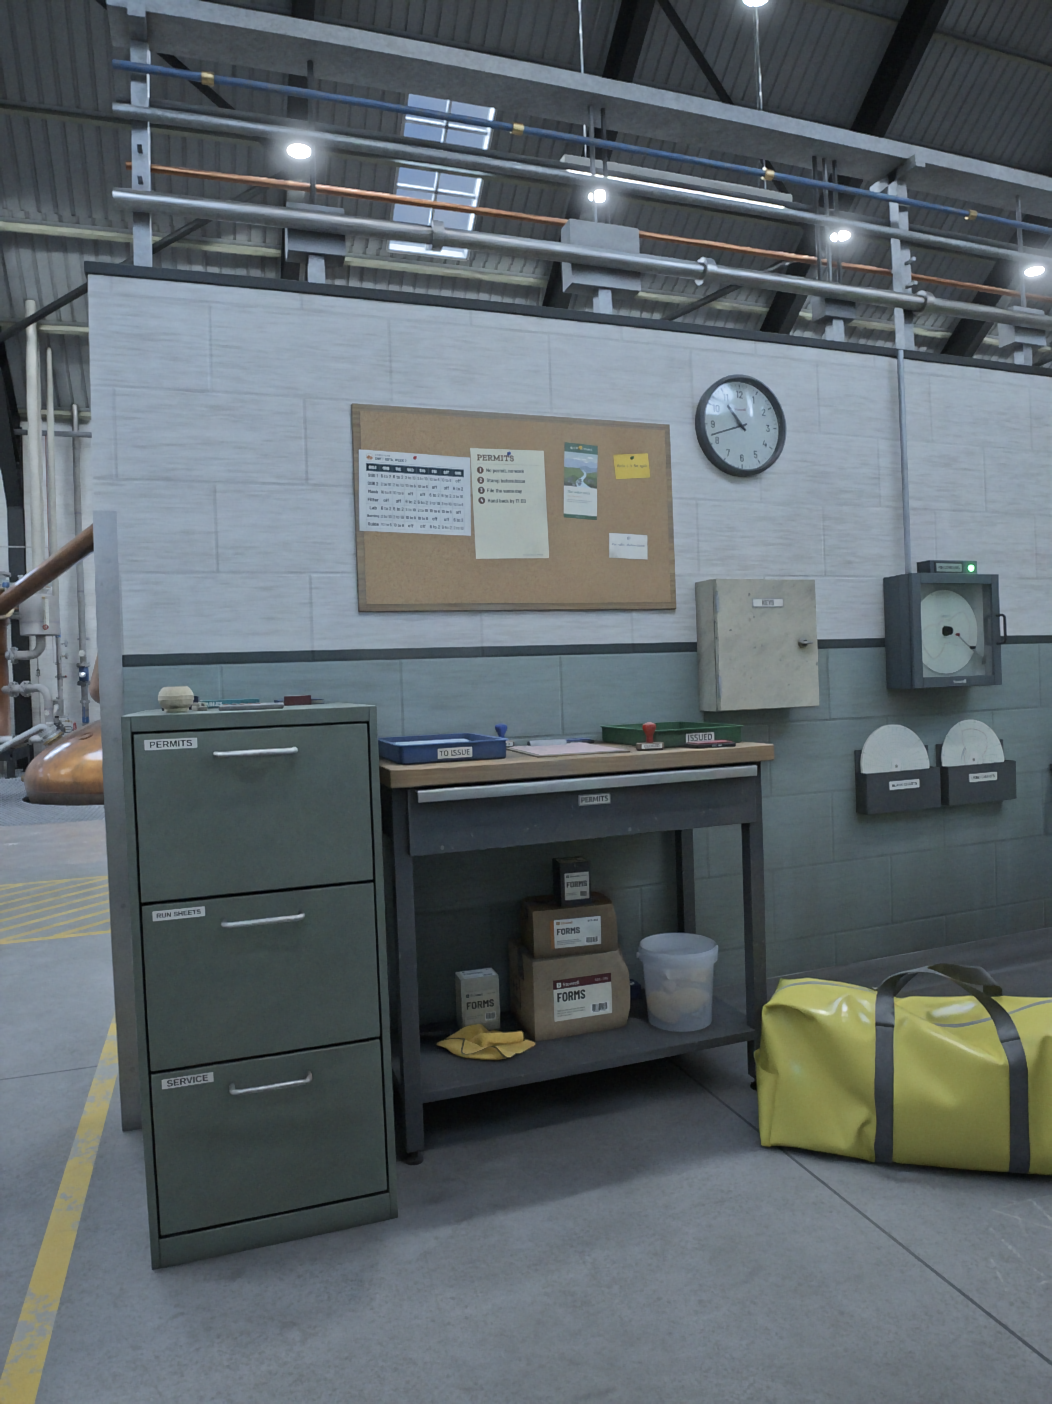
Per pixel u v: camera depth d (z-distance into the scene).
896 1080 1.844
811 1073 1.957
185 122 2.197
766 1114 1.967
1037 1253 1.558
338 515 2.310
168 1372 1.354
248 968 1.663
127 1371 1.356
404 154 2.382
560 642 2.512
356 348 2.323
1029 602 3.091
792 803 2.766
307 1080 1.662
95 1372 1.354
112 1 2.121
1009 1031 1.822
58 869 5.452
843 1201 1.753
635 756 2.079
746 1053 2.477
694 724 2.506
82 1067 2.517
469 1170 1.926
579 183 2.554
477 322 2.431
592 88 2.542
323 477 2.297
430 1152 2.007
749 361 2.715
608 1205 1.777
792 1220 1.699
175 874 1.621
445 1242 1.674
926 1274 1.522
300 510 2.278
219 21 2.204
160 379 2.166
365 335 2.331
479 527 2.415
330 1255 1.643
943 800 2.925
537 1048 2.179
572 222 2.566
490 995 2.306
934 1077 1.827
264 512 2.249
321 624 2.296
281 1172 1.682
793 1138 1.930
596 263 2.553
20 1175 1.940
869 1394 1.265
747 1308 1.461
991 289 3.193
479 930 2.436
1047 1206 1.696
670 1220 1.718
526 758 2.054
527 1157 1.972
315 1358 1.380
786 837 2.759
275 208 2.245
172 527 2.177
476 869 2.433
